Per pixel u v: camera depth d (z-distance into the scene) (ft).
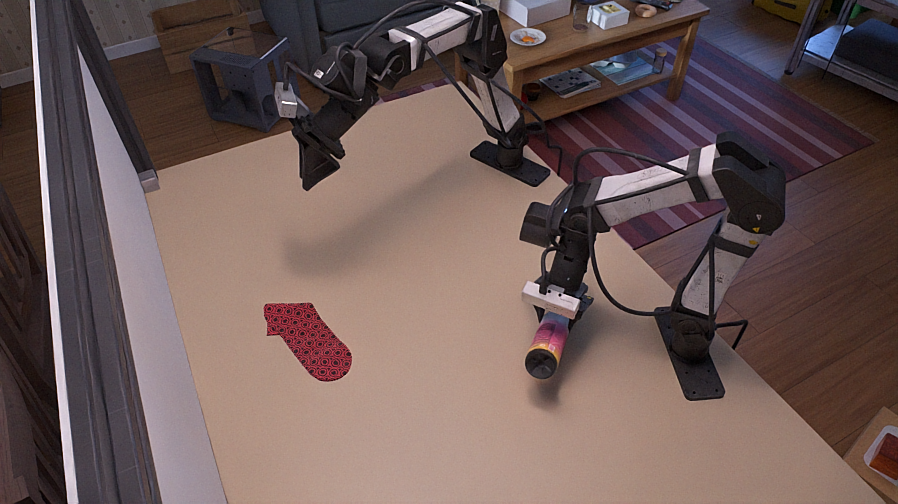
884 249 7.413
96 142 3.388
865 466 5.272
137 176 4.834
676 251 7.476
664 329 3.811
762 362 6.358
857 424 5.842
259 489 3.208
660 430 3.384
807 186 8.245
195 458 2.782
